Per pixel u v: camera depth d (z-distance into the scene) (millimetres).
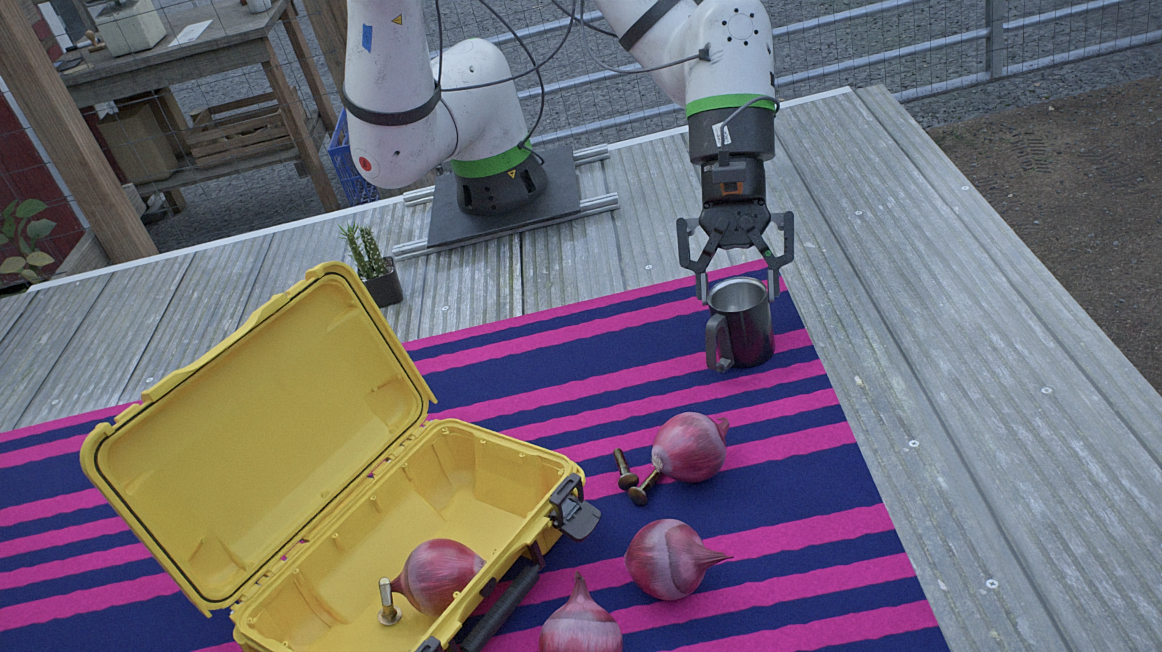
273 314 971
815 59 4148
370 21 1231
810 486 983
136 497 873
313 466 1010
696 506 996
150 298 1678
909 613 840
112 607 1073
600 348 1255
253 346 975
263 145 3880
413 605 917
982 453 971
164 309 1633
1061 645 789
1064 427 974
